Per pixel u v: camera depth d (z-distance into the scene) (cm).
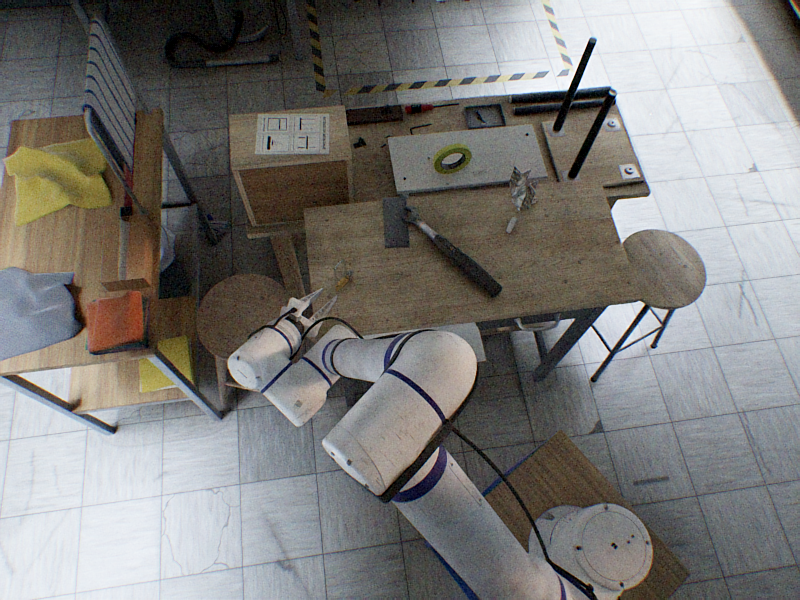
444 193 202.6
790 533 231.7
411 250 175.5
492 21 345.0
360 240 176.3
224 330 192.6
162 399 208.5
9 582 214.7
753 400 254.0
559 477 147.6
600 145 211.6
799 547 229.7
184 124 305.1
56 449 234.8
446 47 334.8
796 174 306.0
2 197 183.8
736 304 273.1
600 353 260.4
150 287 172.8
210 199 286.5
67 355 163.3
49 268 174.2
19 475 230.2
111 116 162.3
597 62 334.3
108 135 165.0
